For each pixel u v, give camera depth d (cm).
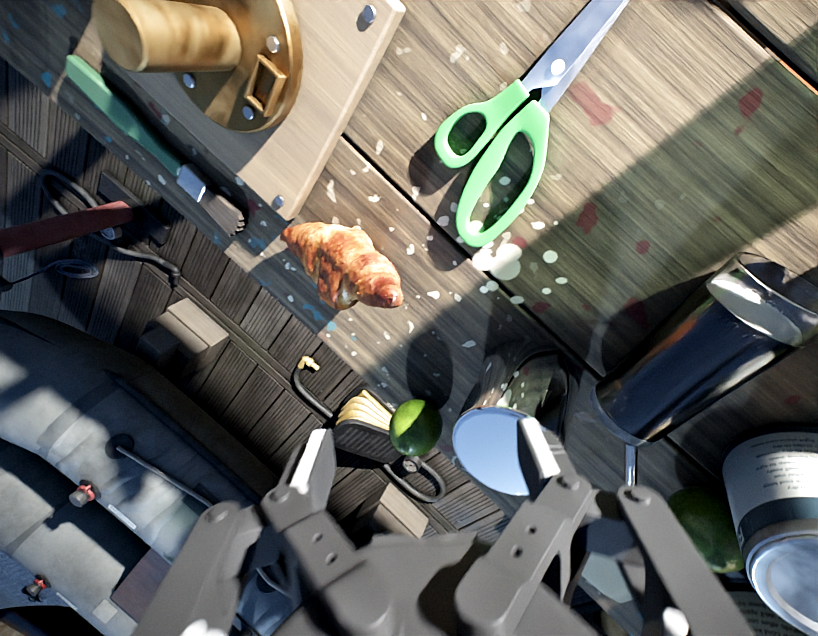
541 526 12.8
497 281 40.8
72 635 410.0
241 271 167.5
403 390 50.8
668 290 34.9
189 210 51.3
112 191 171.4
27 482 196.1
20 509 194.6
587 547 14.9
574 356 40.6
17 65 51.3
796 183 29.5
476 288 41.2
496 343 43.0
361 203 42.0
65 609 429.0
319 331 51.9
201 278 178.0
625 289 36.0
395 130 37.6
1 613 411.1
